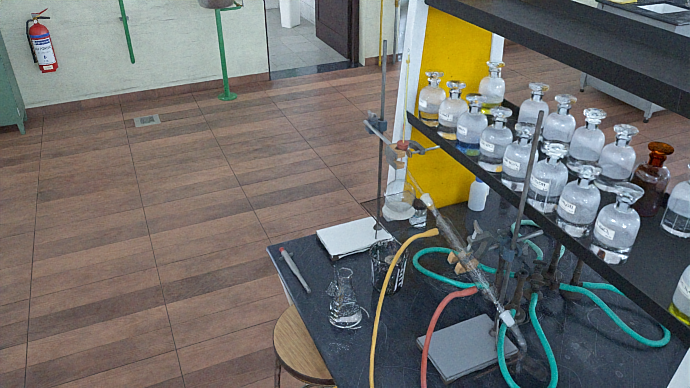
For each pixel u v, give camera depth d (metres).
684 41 1.026
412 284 1.470
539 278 1.392
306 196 3.336
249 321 2.449
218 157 3.751
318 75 5.124
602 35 1.144
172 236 2.982
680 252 1.045
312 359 1.440
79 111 4.407
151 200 3.287
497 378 1.207
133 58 4.346
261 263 2.794
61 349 2.295
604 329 1.332
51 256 2.825
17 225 3.057
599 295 1.435
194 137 4.010
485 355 1.233
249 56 4.810
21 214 3.151
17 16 3.912
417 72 1.483
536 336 1.313
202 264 2.783
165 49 4.478
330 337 1.308
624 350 1.274
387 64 5.401
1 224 3.064
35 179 3.490
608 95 4.769
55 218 3.119
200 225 3.072
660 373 1.216
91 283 2.652
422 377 1.087
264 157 3.754
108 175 3.537
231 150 3.839
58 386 2.134
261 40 4.783
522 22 1.223
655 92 0.832
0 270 2.725
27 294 2.579
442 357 1.228
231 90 4.796
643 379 1.202
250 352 2.297
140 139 3.980
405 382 1.198
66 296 2.571
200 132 4.082
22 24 3.951
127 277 2.693
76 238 2.959
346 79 5.039
